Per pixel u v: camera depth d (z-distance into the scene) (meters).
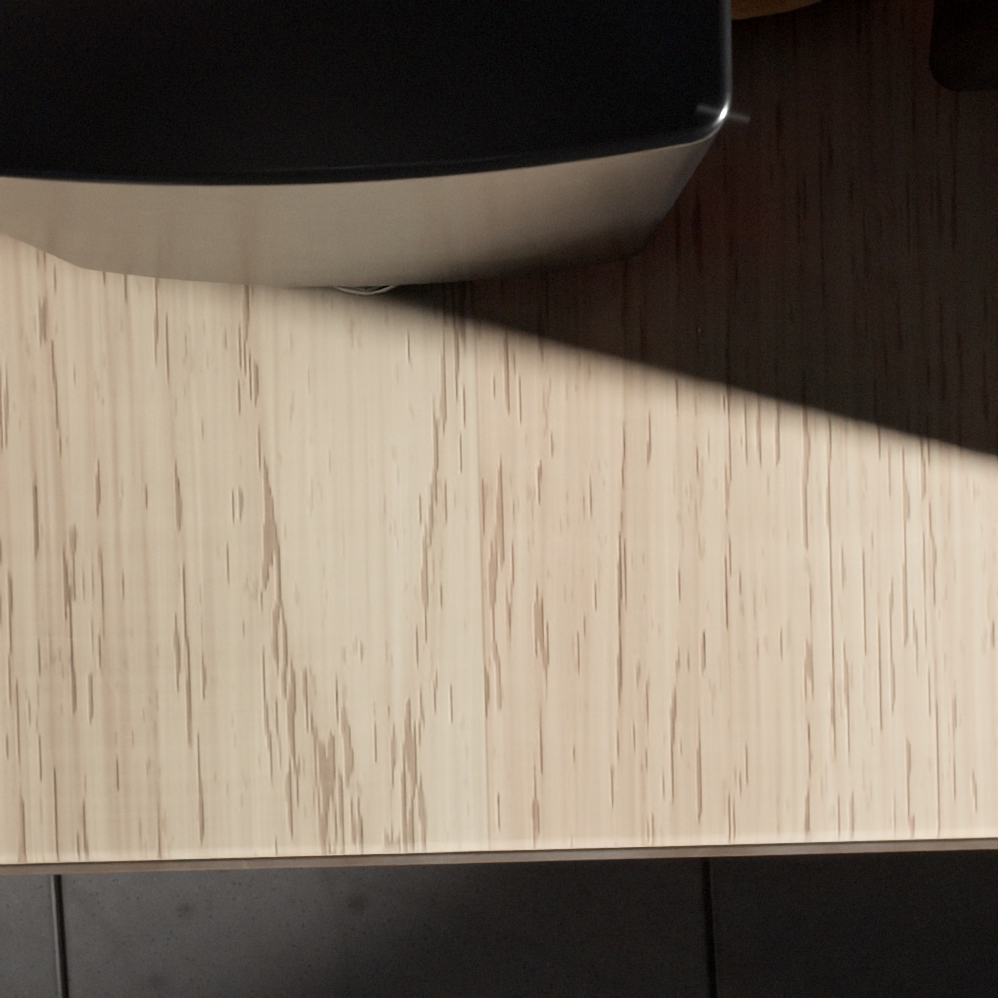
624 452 0.281
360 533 0.281
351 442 0.281
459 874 1.006
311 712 0.282
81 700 0.282
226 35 0.165
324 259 0.227
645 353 0.280
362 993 1.008
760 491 0.281
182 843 0.282
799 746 0.282
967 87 0.257
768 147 0.280
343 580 0.281
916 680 0.282
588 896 1.007
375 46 0.165
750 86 0.280
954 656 0.282
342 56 0.165
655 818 0.282
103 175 0.166
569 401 0.281
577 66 0.165
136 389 0.281
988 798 0.282
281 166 0.166
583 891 1.007
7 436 0.281
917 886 1.006
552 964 1.008
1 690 0.282
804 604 0.281
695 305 0.280
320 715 0.282
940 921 1.007
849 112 0.280
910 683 0.282
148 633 0.281
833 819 0.282
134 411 0.281
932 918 1.007
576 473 0.281
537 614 0.281
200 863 0.283
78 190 0.172
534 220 0.204
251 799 0.282
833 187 0.280
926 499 0.281
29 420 0.281
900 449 0.281
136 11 0.165
